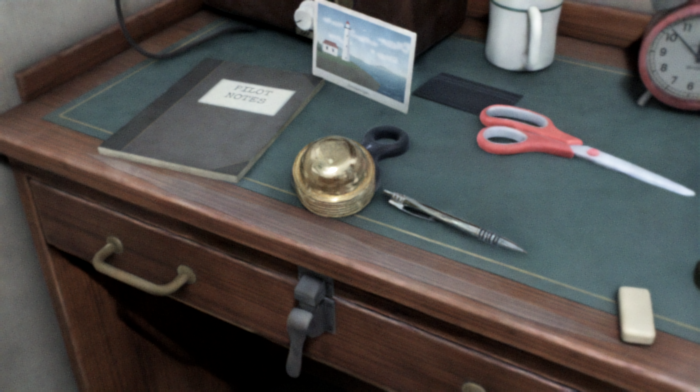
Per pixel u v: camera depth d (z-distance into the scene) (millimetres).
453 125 808
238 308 778
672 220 674
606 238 655
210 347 1291
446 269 627
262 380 1489
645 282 611
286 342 766
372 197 707
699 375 535
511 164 748
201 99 844
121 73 912
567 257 636
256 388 1477
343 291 685
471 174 735
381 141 784
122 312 1067
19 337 965
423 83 884
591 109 832
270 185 724
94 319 1021
